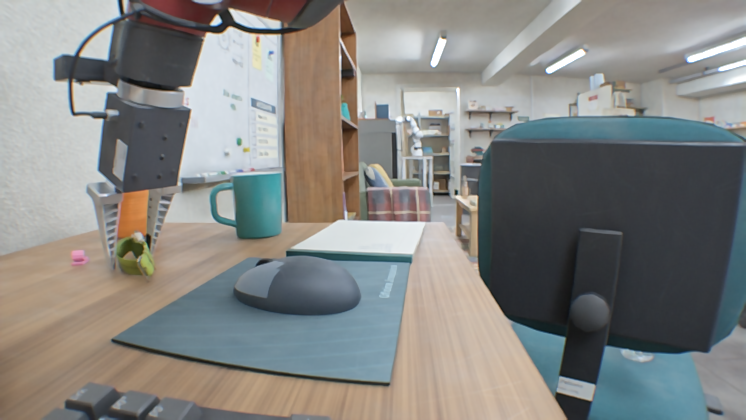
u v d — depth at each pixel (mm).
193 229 611
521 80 5810
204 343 214
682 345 413
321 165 1890
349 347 214
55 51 519
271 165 1701
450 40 4184
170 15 263
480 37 4009
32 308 248
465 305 279
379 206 2737
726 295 382
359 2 3060
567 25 2822
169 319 245
